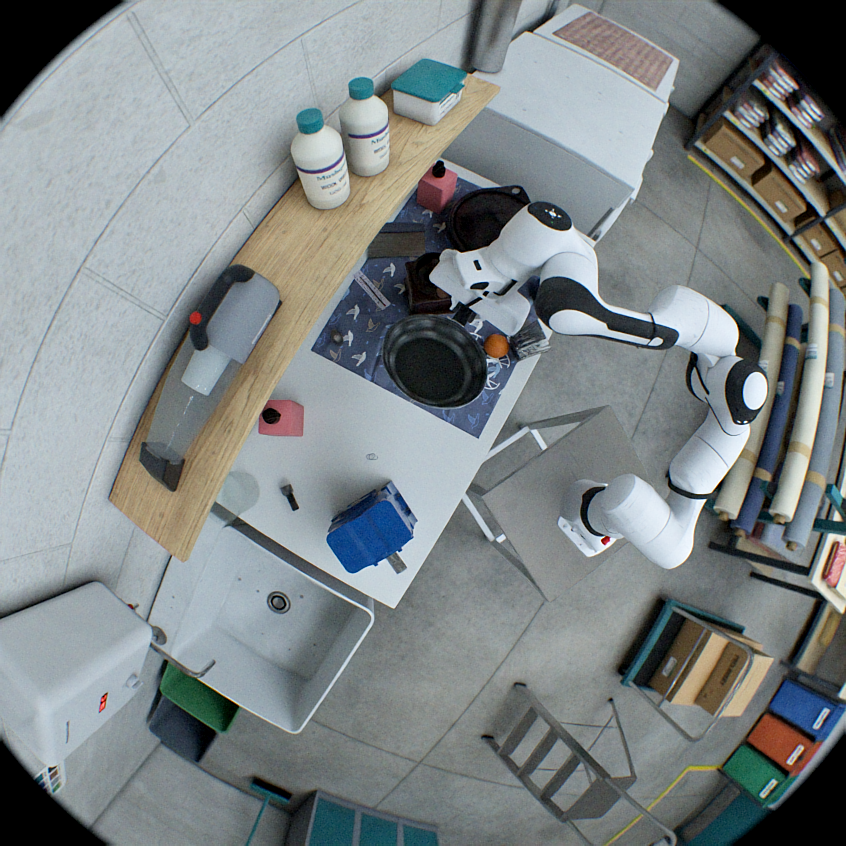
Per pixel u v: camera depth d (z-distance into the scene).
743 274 2.084
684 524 0.662
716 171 2.143
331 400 1.006
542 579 1.040
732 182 2.149
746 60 1.142
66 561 0.508
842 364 1.141
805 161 1.325
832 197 1.494
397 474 1.004
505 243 0.580
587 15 0.914
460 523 1.900
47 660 0.332
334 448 1.000
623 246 2.029
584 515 0.922
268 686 1.143
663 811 1.831
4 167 0.138
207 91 0.316
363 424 1.007
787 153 1.508
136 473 0.601
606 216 1.016
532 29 1.028
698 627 1.622
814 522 1.141
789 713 1.591
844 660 1.487
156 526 0.598
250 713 1.780
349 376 1.011
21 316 0.265
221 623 1.288
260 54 0.332
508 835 1.782
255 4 0.242
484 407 1.022
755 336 2.004
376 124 0.508
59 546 0.478
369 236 0.643
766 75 0.966
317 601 1.314
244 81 0.354
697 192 2.106
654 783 1.850
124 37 0.148
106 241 0.341
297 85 0.447
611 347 1.986
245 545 1.272
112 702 0.480
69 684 0.334
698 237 2.074
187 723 1.473
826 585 1.064
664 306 0.569
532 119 0.842
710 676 1.476
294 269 0.634
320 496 0.992
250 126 0.438
